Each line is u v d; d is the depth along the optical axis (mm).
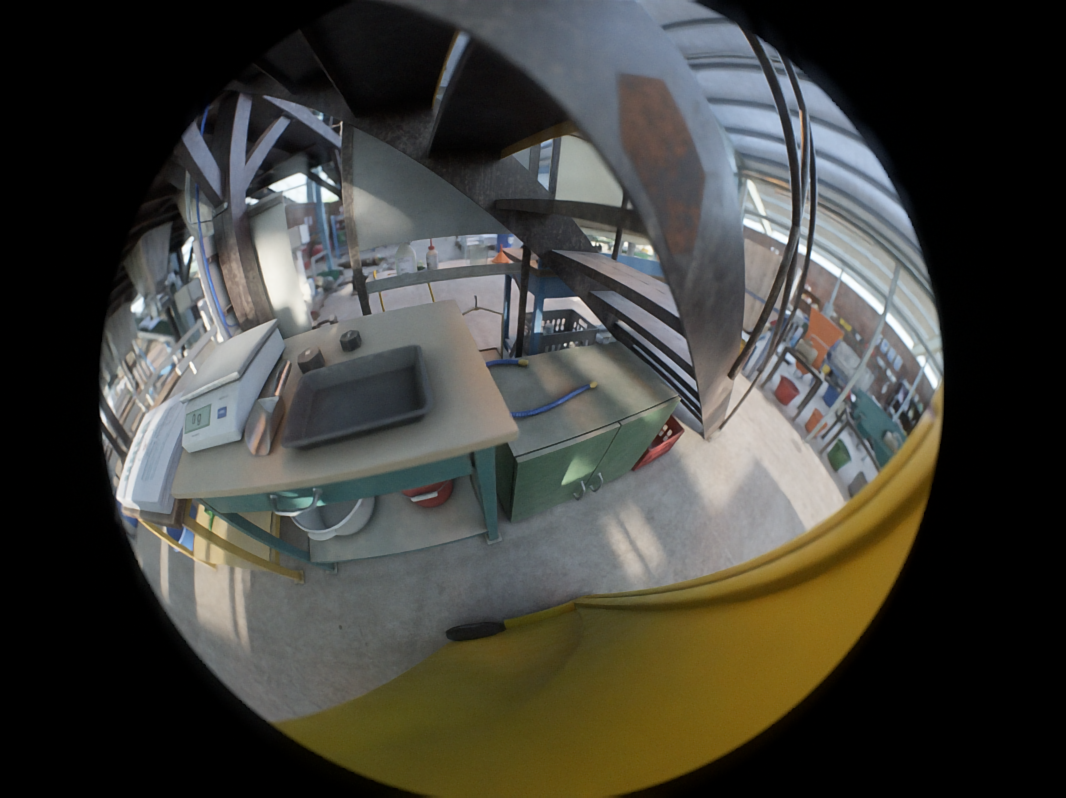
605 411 749
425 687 137
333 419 346
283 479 244
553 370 889
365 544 672
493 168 599
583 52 54
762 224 5053
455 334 577
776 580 85
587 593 758
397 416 323
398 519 779
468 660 274
